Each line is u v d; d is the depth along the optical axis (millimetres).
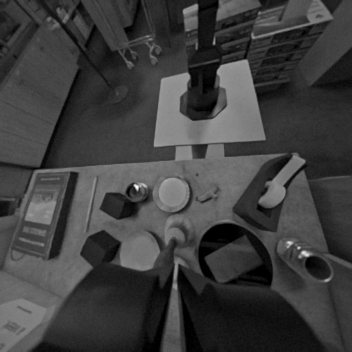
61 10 878
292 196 211
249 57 801
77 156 1580
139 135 1365
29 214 355
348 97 873
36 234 322
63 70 2002
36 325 215
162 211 272
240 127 354
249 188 216
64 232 334
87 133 1664
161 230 260
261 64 843
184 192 269
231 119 370
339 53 749
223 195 245
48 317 230
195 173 276
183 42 1666
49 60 1793
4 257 373
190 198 263
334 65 799
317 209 210
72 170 401
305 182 211
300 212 201
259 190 193
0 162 1359
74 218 338
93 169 373
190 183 272
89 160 1487
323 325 156
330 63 807
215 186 241
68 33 1001
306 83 998
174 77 502
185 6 1648
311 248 155
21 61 1480
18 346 184
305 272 146
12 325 213
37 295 280
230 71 427
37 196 368
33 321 222
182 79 484
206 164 275
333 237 184
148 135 1327
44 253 294
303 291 172
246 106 369
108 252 239
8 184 1557
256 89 1059
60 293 283
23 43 1498
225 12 629
